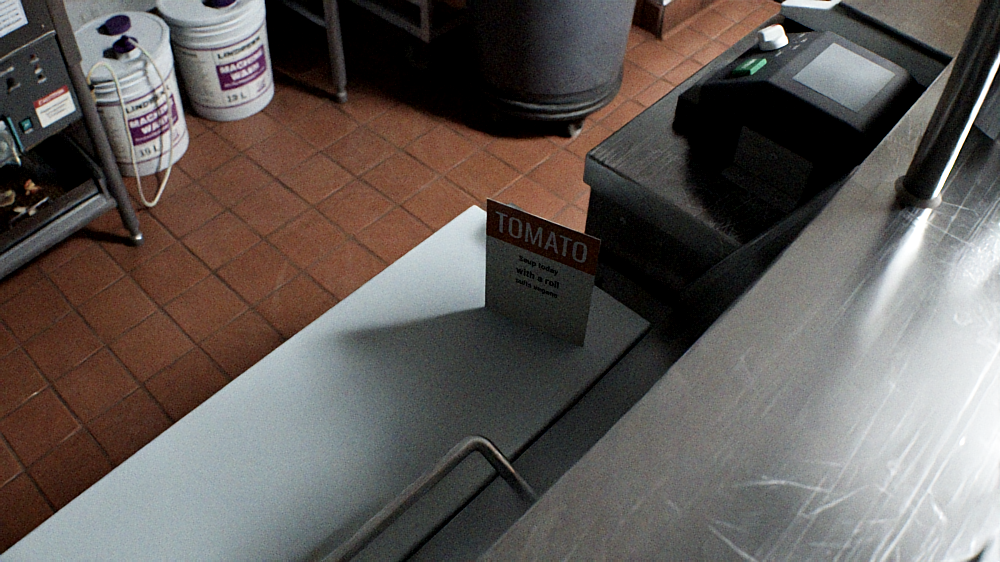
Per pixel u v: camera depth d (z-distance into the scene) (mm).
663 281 884
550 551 385
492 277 812
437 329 833
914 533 388
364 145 2458
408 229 2241
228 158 2420
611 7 2131
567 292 775
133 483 717
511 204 977
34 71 1689
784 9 1009
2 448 1788
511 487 604
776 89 760
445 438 755
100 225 2243
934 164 513
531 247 755
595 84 2324
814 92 754
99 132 1899
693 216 797
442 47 2783
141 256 2171
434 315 844
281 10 2933
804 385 445
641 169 837
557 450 596
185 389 1908
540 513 398
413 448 748
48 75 1721
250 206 2293
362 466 735
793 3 1003
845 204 536
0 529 1660
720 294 660
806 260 504
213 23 2243
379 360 808
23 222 1875
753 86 776
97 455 1789
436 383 792
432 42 2536
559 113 2359
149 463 731
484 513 589
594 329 835
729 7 2988
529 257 766
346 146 2454
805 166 781
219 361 1960
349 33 2835
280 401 777
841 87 761
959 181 555
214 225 2245
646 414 434
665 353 611
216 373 1939
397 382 793
